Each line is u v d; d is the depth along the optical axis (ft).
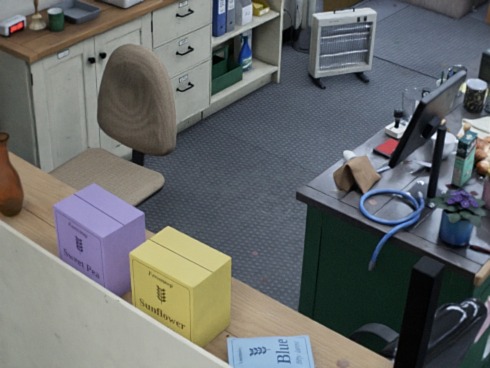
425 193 9.458
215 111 17.147
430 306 4.258
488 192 9.152
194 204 14.453
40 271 4.288
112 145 14.702
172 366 3.847
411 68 19.166
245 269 13.055
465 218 8.564
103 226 4.886
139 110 12.195
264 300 5.145
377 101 17.785
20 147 13.540
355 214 9.117
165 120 11.986
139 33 14.219
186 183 14.977
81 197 5.122
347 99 17.807
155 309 4.767
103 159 12.615
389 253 8.977
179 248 4.743
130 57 11.931
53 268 4.184
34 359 4.802
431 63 19.445
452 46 20.328
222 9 16.095
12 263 4.463
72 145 13.867
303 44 19.655
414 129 8.640
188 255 4.694
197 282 4.505
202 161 15.595
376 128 16.828
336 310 9.872
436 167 9.163
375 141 10.417
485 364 10.389
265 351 4.608
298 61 19.261
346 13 17.739
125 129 12.443
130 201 11.770
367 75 18.799
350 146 16.213
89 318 4.157
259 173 15.322
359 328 8.983
